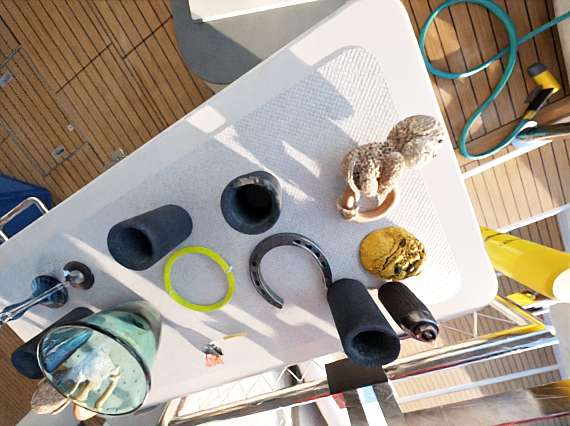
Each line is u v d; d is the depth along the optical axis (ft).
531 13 2.028
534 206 3.232
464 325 5.732
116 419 2.116
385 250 0.724
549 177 3.100
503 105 2.258
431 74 2.257
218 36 1.537
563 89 2.160
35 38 2.637
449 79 2.250
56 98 2.829
